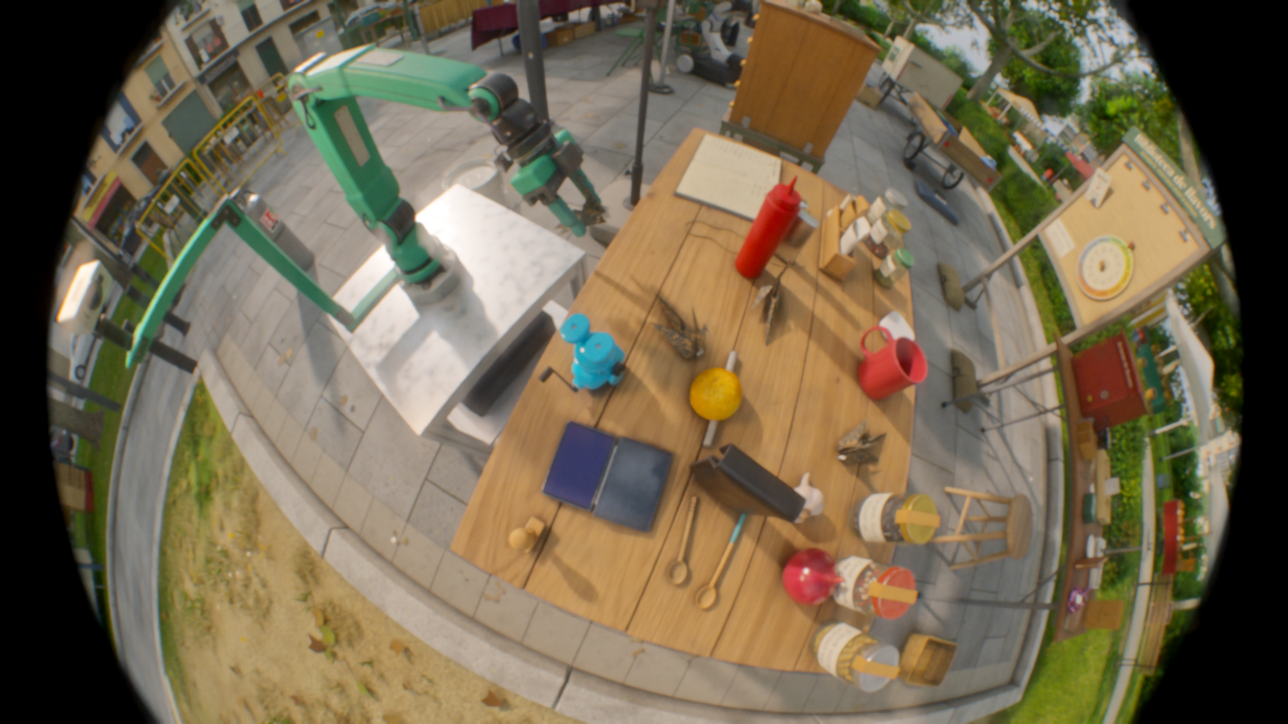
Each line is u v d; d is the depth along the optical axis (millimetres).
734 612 356
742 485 286
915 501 301
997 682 707
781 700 829
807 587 313
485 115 271
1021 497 738
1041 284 1955
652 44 709
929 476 1208
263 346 1119
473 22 1966
